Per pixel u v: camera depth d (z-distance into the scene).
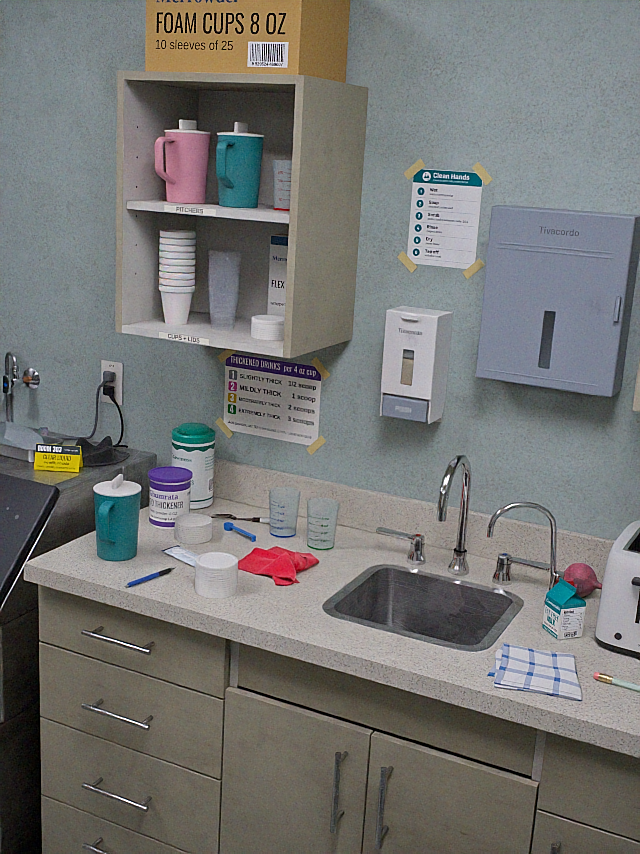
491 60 2.172
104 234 2.703
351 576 2.237
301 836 2.074
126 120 2.246
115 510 2.207
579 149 2.129
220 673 2.081
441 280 2.319
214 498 2.683
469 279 2.289
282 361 2.540
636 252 2.083
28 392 2.931
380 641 1.946
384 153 2.318
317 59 2.148
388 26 2.255
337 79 2.256
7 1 2.690
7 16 2.700
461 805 1.893
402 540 2.465
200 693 2.116
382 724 1.958
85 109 2.651
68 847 2.384
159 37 2.182
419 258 2.330
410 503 2.441
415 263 2.337
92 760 2.292
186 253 2.342
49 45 2.660
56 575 2.172
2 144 2.793
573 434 2.256
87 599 2.201
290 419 2.563
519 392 2.291
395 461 2.461
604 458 2.236
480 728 1.866
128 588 2.113
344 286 2.356
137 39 2.541
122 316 2.346
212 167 2.496
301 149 2.069
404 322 2.271
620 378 2.156
